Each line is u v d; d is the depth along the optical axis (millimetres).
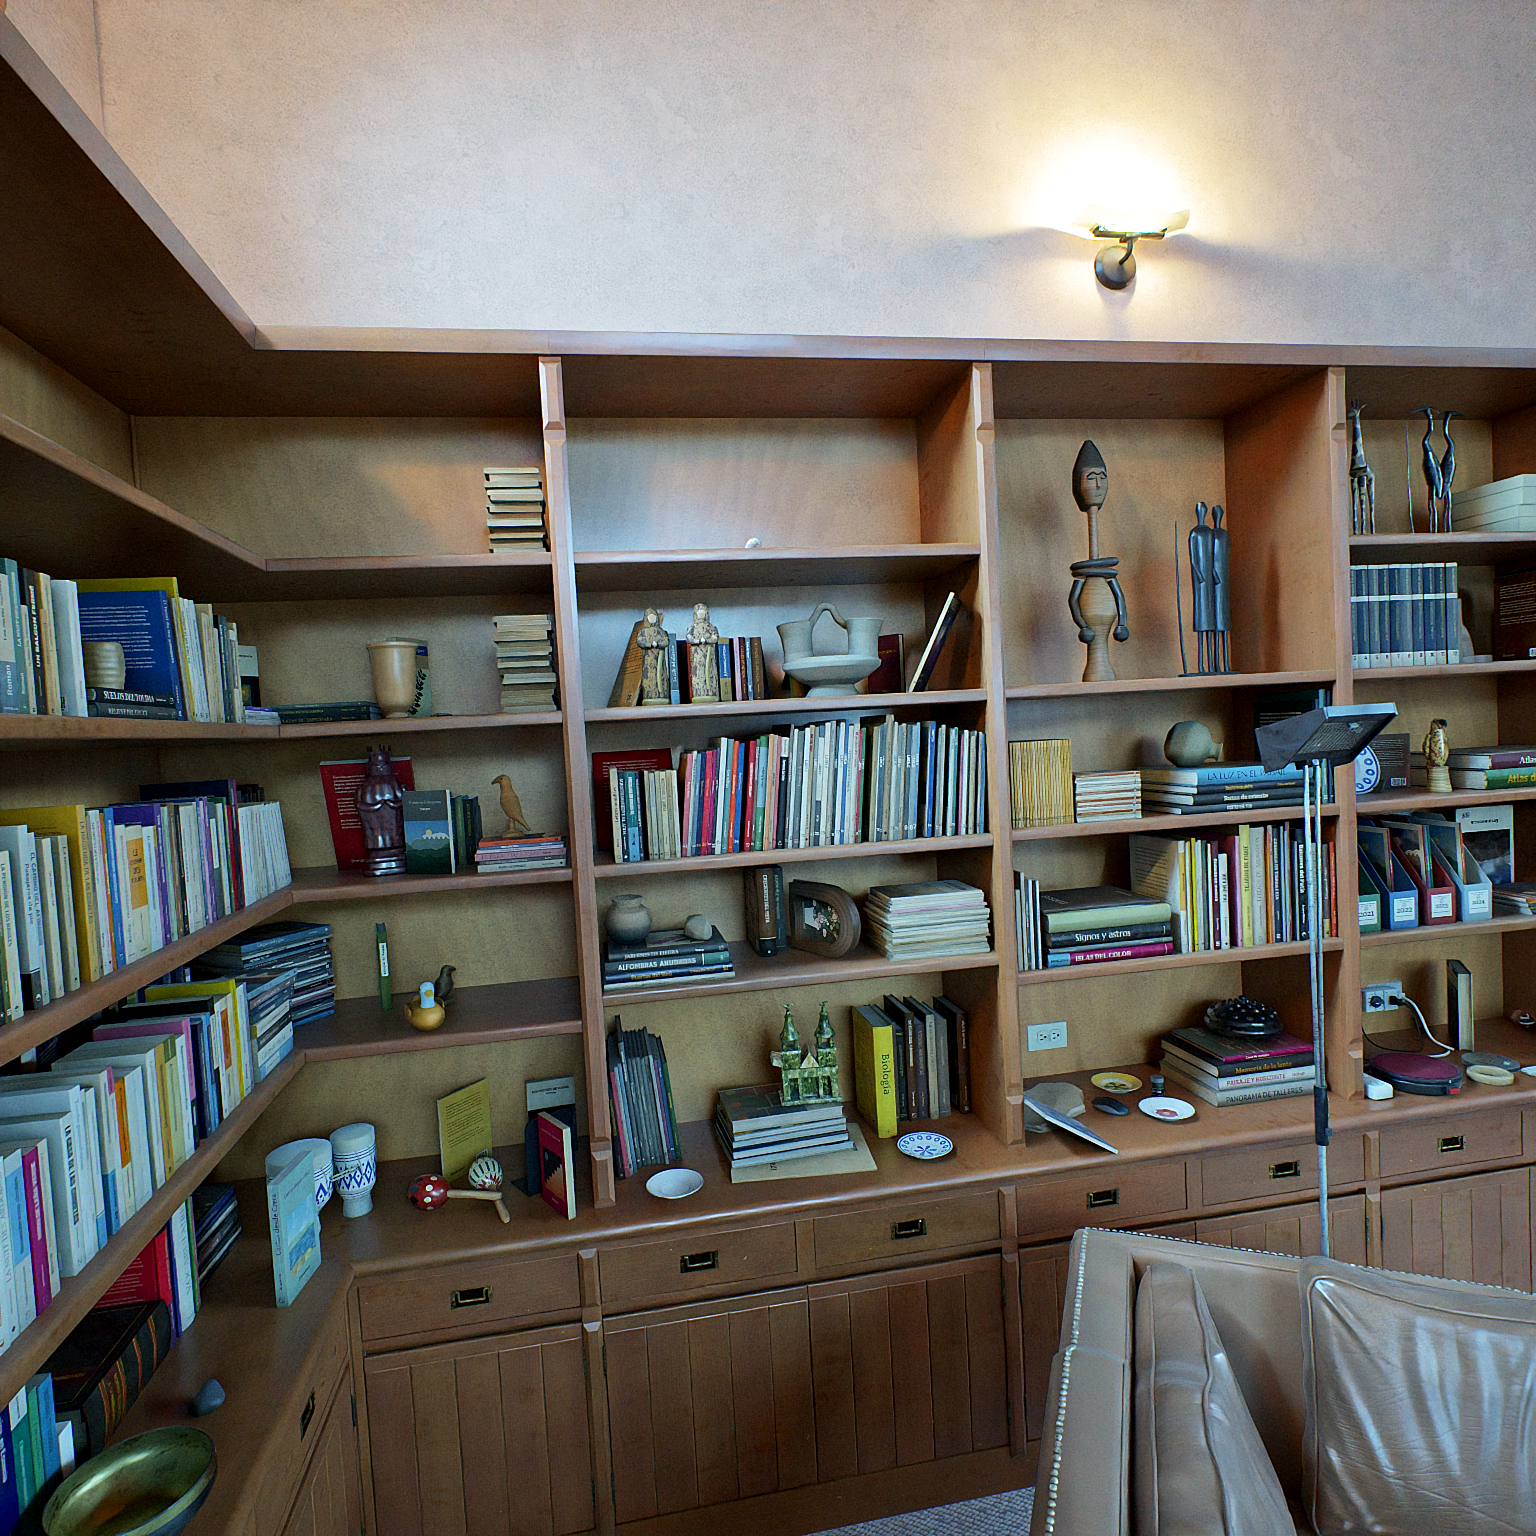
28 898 1049
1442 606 2388
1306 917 2306
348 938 2249
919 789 2175
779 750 2058
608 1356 1950
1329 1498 1497
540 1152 2038
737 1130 2145
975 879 2257
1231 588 2621
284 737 1853
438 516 2251
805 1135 2180
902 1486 2076
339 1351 1783
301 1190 1777
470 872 1975
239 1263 1857
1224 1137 2168
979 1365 2100
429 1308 1882
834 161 2399
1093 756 2577
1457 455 2749
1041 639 2538
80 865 1162
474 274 2254
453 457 2252
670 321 2340
